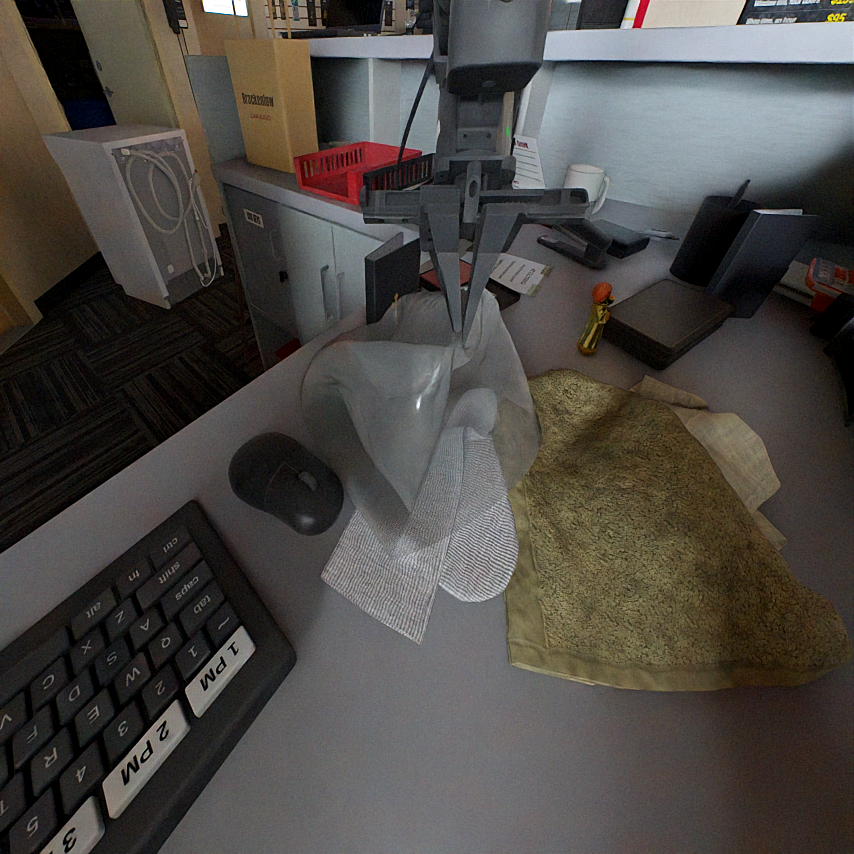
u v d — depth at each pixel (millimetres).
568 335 456
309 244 995
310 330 1208
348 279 947
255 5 3640
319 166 993
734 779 174
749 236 430
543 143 970
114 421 1712
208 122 1119
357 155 1104
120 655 188
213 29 3441
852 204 676
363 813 165
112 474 1495
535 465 289
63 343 2171
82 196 2211
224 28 3513
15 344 2158
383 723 187
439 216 214
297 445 277
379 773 174
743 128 724
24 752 161
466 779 173
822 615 207
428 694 196
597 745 182
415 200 243
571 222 231
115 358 2069
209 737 165
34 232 2353
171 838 159
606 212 838
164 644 190
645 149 837
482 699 195
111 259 2457
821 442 331
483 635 216
